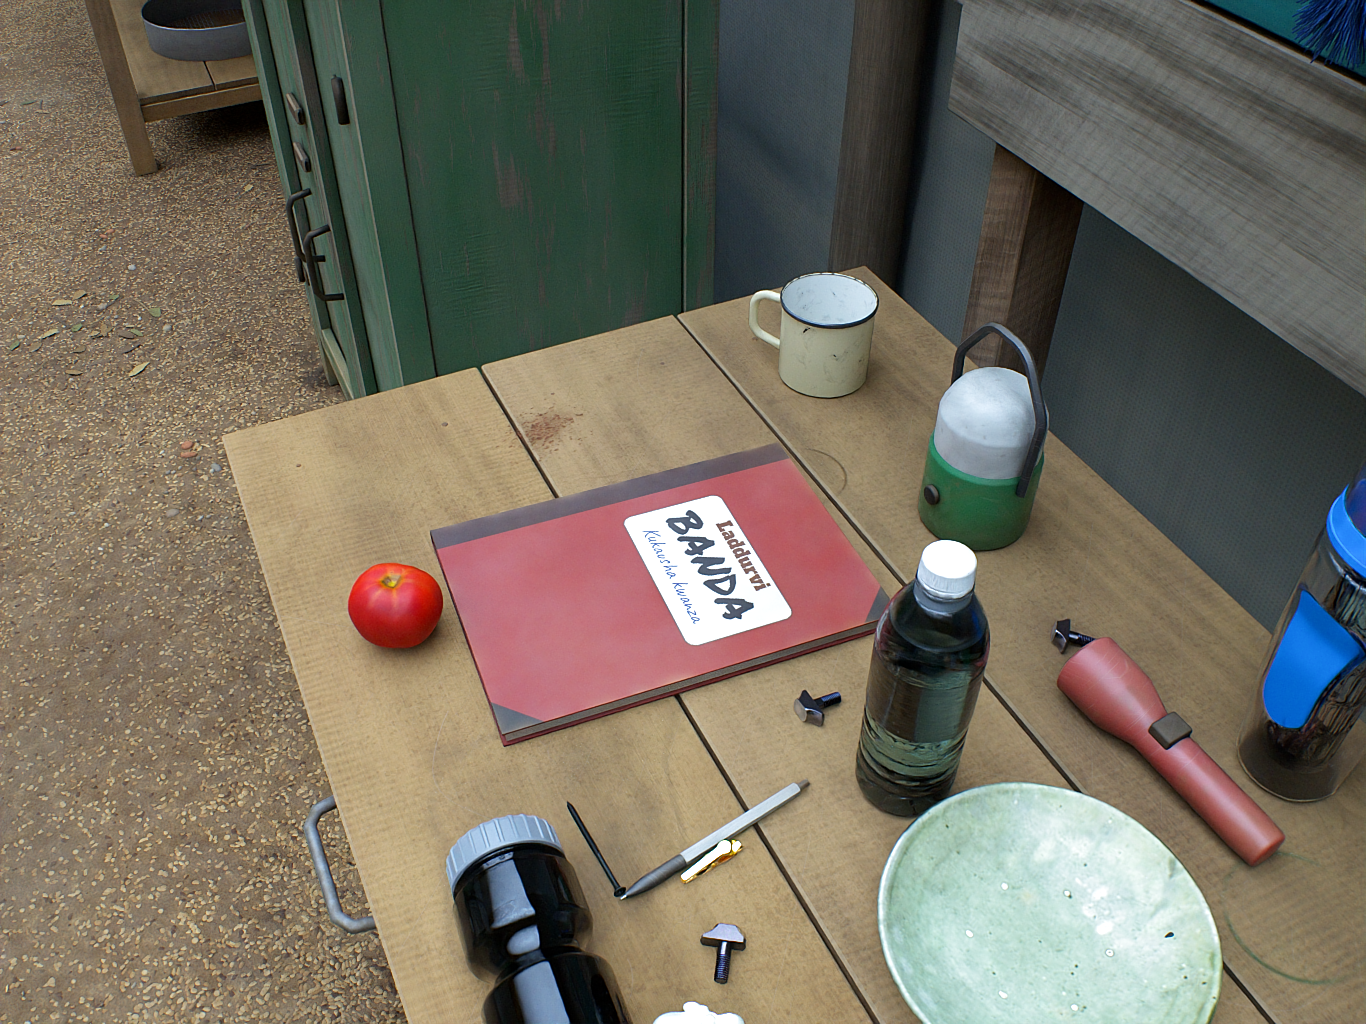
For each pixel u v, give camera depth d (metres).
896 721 0.710
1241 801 0.743
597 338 1.163
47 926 1.607
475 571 0.913
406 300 1.475
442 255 1.466
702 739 0.829
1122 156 0.942
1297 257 0.819
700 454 1.037
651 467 1.024
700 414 1.078
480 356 1.582
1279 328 0.851
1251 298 0.866
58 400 2.472
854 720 0.830
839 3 1.462
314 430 1.060
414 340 1.515
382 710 0.834
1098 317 1.217
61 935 1.598
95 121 3.458
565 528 0.948
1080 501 0.995
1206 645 0.879
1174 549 0.953
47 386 2.508
